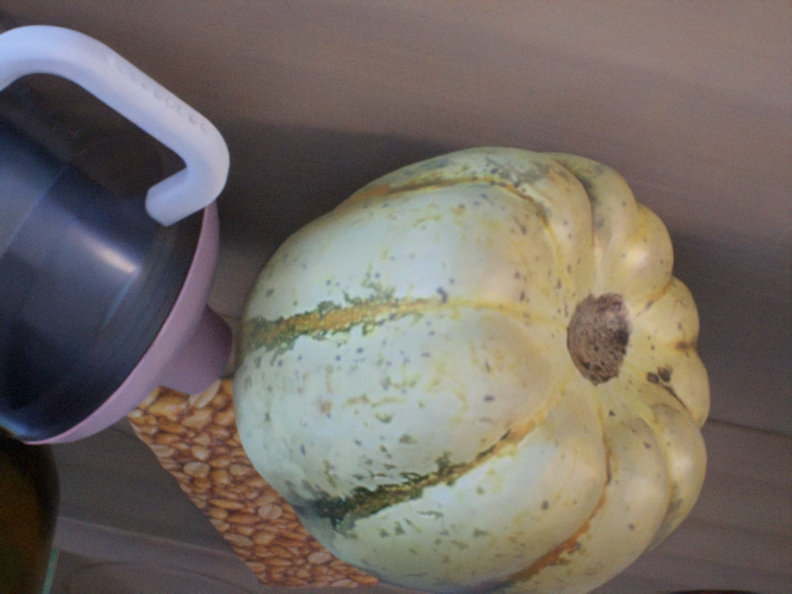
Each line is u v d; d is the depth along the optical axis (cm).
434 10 26.9
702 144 29.1
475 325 24.2
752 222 31.1
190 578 52.3
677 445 26.9
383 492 25.2
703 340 35.2
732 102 28.0
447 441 24.2
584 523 25.6
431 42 27.6
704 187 30.3
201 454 40.3
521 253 25.1
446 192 25.7
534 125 29.3
